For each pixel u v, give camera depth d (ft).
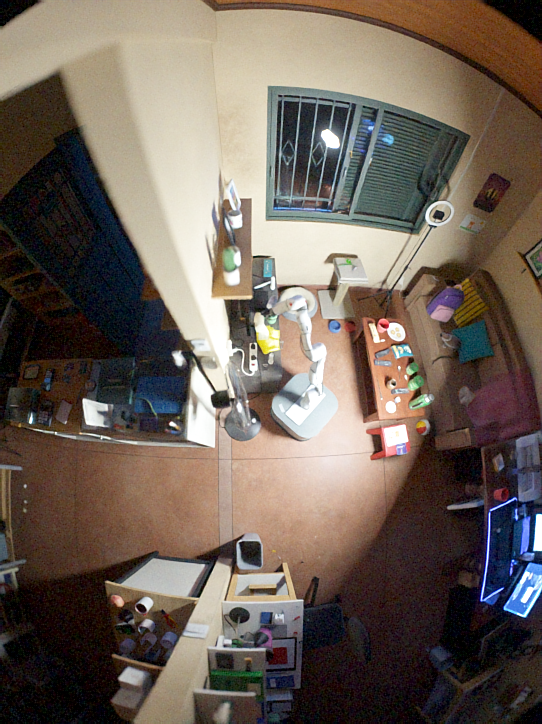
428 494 6.721
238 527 6.533
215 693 1.307
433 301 6.871
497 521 4.099
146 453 7.236
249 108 3.367
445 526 6.276
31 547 5.673
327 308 8.934
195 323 3.532
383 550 6.164
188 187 2.346
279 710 2.291
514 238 5.069
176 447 7.327
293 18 1.352
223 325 5.528
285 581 5.266
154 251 2.192
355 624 3.540
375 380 6.639
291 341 8.560
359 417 7.664
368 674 4.216
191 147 2.225
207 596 3.754
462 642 3.361
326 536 6.415
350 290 9.321
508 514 4.119
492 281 6.342
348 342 8.566
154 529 6.419
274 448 7.352
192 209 2.606
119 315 7.252
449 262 7.296
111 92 0.742
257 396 7.901
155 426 4.415
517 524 3.859
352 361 8.321
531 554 3.198
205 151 2.917
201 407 5.653
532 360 5.152
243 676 2.028
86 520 6.347
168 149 1.602
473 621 3.062
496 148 2.889
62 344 8.562
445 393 6.522
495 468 4.572
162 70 1.000
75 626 4.642
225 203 4.954
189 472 7.076
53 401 4.528
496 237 5.648
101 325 6.275
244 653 2.236
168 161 1.661
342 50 1.940
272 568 6.083
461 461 6.671
